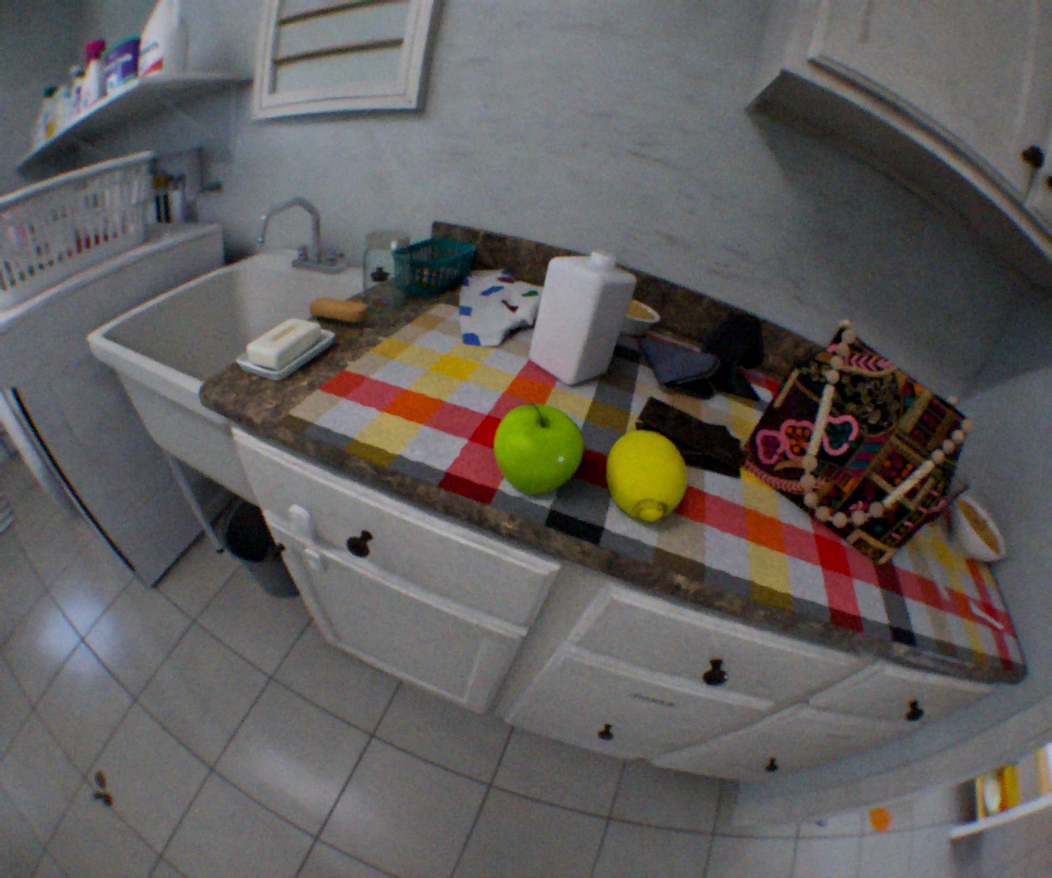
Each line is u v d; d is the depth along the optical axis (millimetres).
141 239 670
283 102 647
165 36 345
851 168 464
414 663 787
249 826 607
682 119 535
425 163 727
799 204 553
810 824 745
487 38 515
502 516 367
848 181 482
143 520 909
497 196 740
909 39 144
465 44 531
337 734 865
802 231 582
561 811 810
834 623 314
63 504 657
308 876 557
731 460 435
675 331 791
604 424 485
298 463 443
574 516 369
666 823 791
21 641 638
